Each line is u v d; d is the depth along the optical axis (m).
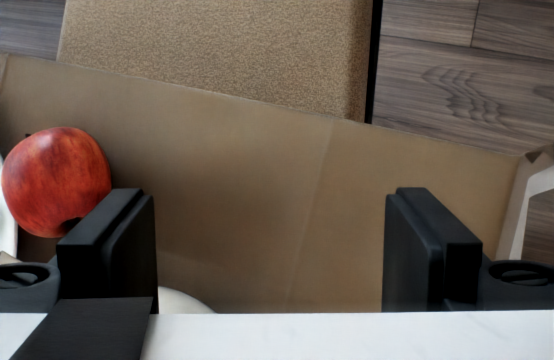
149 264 0.124
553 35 1.063
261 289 0.398
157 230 0.426
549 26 1.066
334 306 0.382
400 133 0.377
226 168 0.413
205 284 0.411
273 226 0.399
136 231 0.113
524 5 1.083
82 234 0.096
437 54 1.129
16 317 0.056
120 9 0.808
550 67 1.061
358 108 0.703
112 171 0.442
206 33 0.762
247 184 0.407
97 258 0.094
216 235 0.411
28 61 0.476
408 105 1.140
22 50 1.452
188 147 0.423
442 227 0.100
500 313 0.057
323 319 0.056
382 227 0.376
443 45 1.126
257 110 0.408
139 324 0.050
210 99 0.420
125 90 0.443
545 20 1.069
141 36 0.793
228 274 0.406
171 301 0.359
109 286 0.094
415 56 1.142
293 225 0.394
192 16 0.771
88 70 0.456
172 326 0.053
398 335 0.050
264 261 0.399
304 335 0.050
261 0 0.741
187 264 0.417
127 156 0.439
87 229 0.099
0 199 0.451
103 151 0.419
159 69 0.780
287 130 0.400
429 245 0.096
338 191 0.386
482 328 0.052
